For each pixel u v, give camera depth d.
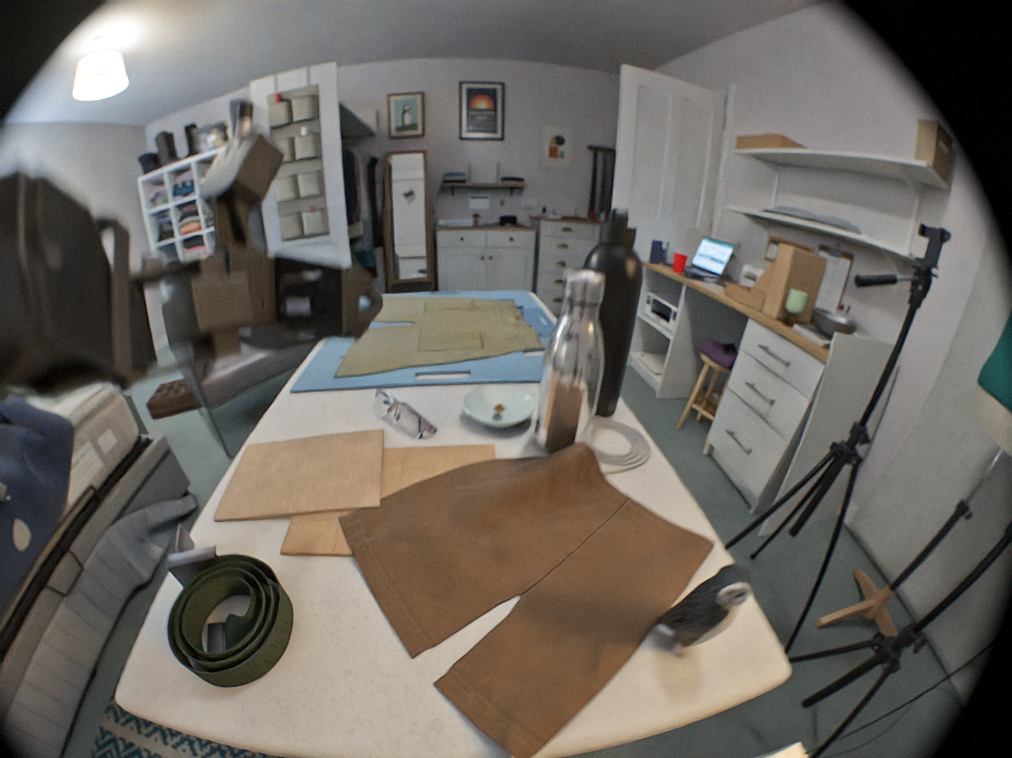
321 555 0.329
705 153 1.727
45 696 0.422
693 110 1.563
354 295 0.194
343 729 0.200
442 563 0.319
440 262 3.043
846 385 0.885
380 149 2.768
